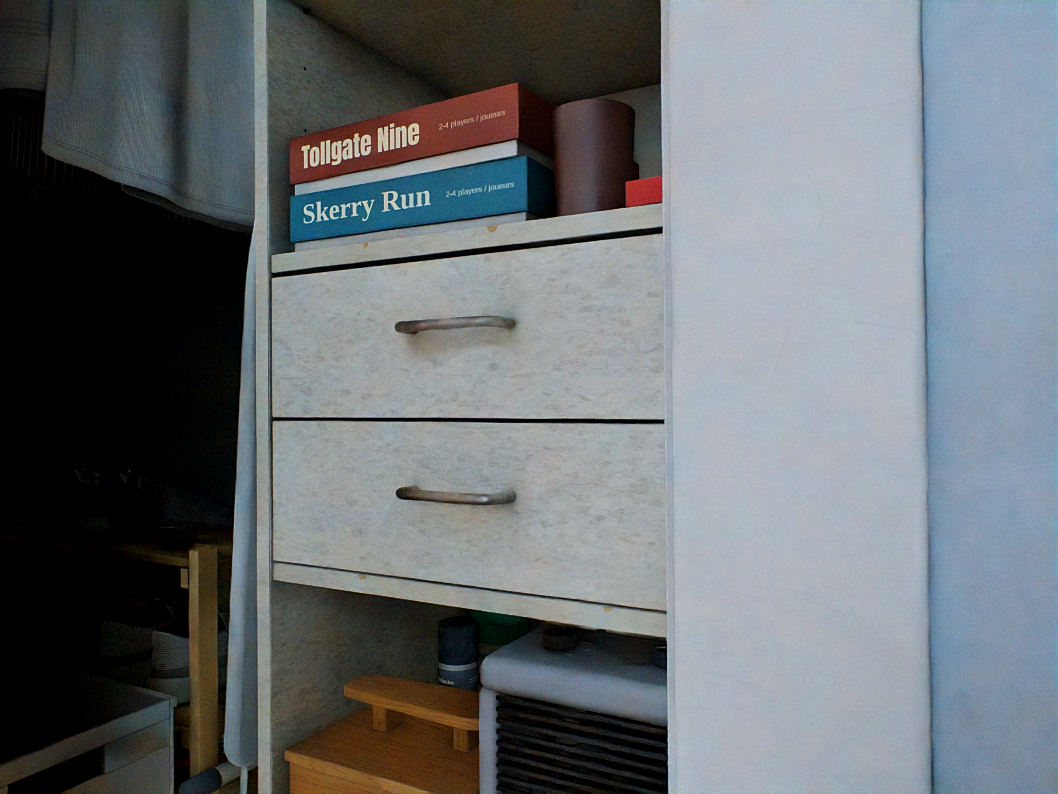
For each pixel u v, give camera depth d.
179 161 0.911
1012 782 0.178
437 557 0.658
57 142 0.780
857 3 0.182
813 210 0.187
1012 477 0.178
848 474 0.183
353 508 0.703
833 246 0.184
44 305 1.667
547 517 0.607
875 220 0.180
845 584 0.183
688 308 0.201
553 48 0.896
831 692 0.184
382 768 0.714
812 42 0.187
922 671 0.175
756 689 0.193
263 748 0.754
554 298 0.605
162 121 0.880
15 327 1.721
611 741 0.673
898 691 0.177
